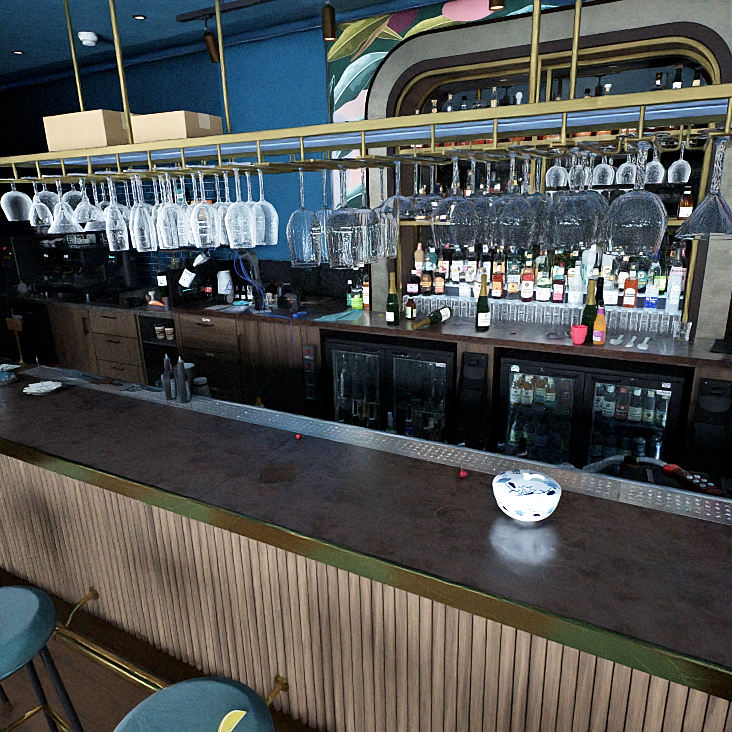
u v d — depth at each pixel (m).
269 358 3.934
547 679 1.322
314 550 1.182
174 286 4.248
